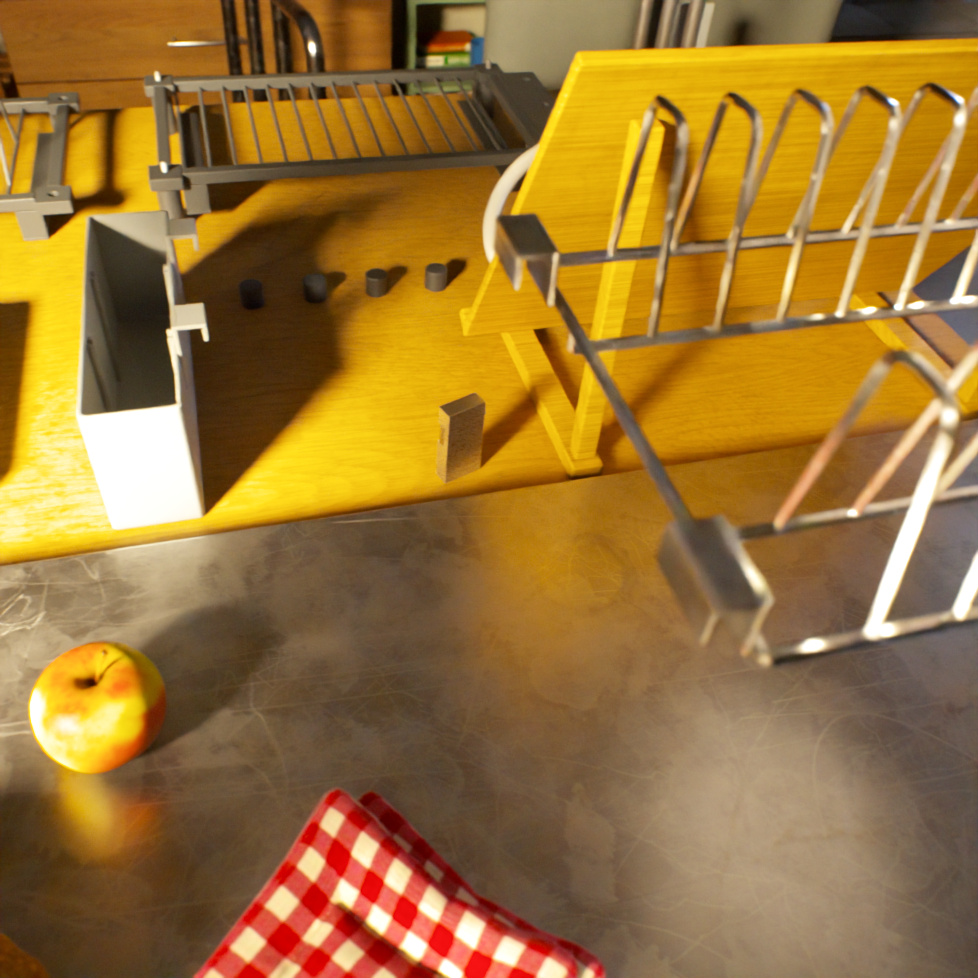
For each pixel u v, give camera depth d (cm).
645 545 57.7
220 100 240.0
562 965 36.3
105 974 38.4
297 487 64.7
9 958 33.8
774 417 73.8
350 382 73.3
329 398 71.7
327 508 63.5
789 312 84.9
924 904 42.8
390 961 36.3
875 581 56.8
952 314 226.8
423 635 51.7
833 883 43.2
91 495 62.8
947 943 41.6
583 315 76.8
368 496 64.5
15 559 58.5
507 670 50.4
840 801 46.2
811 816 45.5
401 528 57.3
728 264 34.1
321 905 38.0
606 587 55.0
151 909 40.3
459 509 58.8
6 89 247.7
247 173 85.7
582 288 71.4
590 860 43.2
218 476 64.9
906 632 24.8
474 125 104.6
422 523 57.7
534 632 52.3
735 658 52.0
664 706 49.4
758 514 60.3
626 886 42.5
